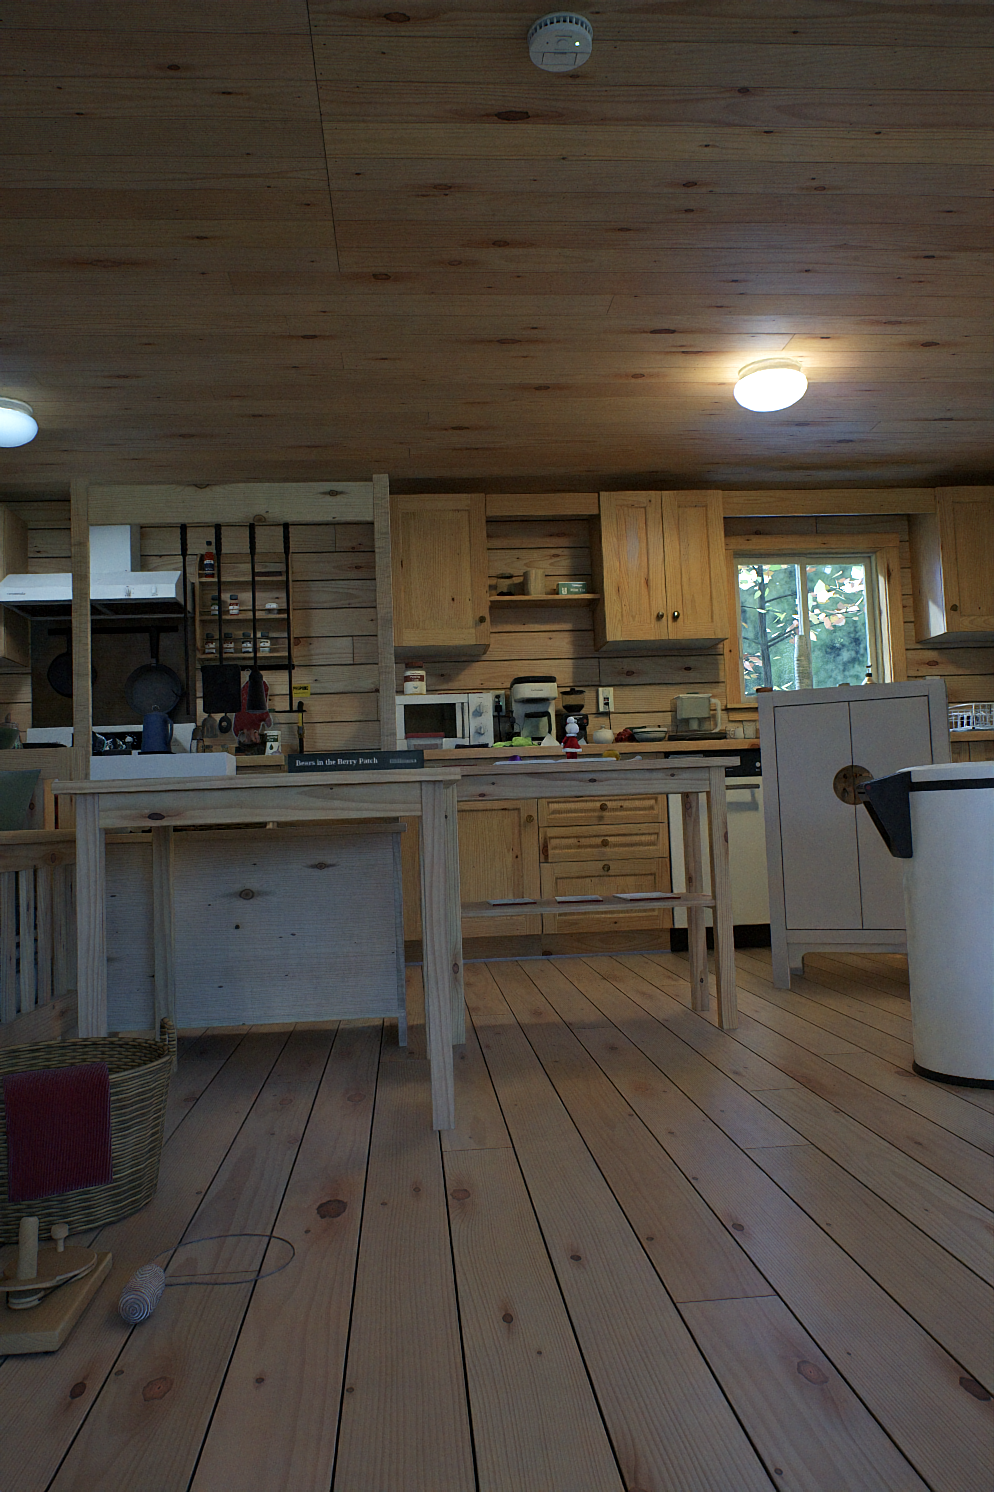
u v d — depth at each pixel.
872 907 3.661
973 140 2.670
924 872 2.481
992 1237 1.568
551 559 5.442
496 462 4.961
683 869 4.785
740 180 2.802
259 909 3.047
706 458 5.020
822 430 4.704
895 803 2.530
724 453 4.959
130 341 3.589
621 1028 3.182
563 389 4.138
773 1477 1.028
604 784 3.139
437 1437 1.116
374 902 3.073
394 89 2.402
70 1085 1.678
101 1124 1.689
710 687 5.459
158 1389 1.233
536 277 3.267
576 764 3.097
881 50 2.337
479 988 4.026
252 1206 1.814
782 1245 1.569
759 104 2.502
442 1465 1.068
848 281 3.368
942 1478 1.017
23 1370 1.289
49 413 4.177
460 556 5.081
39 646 5.213
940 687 3.611
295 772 2.217
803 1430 1.103
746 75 2.401
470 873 4.724
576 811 4.783
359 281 3.249
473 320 3.534
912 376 4.143
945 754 3.595
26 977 2.497
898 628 5.540
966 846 2.408
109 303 3.325
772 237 3.090
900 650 5.533
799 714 3.785
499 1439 1.108
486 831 4.742
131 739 5.121
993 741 4.950
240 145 2.578
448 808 3.093
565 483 5.317
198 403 4.136
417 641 5.036
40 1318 1.361
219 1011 3.019
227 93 2.393
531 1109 2.345
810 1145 2.023
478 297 3.378
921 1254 1.519
